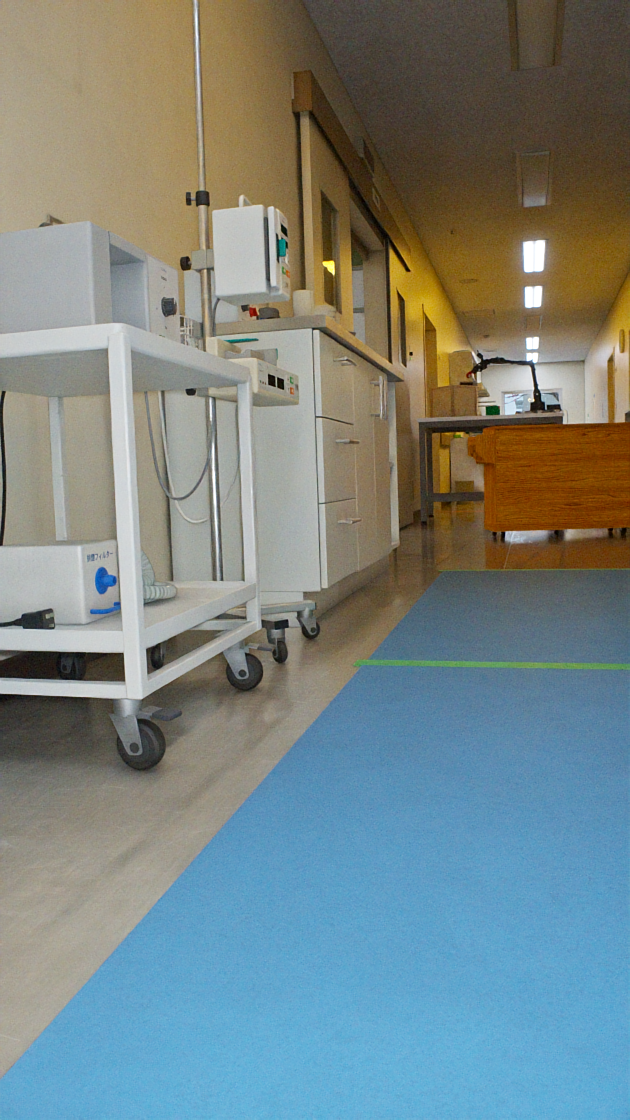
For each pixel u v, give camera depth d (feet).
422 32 14.387
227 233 6.457
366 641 7.113
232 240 6.453
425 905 2.690
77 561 4.338
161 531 8.005
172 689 5.693
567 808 3.421
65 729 4.829
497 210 24.761
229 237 6.457
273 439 7.790
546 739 4.318
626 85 16.563
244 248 6.436
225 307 7.982
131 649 3.918
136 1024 2.126
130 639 3.914
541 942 2.442
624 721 4.564
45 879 2.972
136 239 7.518
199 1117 1.793
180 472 8.046
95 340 3.815
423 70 15.819
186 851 3.177
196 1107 1.824
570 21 14.070
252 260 6.430
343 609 8.860
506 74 16.045
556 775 3.800
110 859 3.124
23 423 5.815
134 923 2.655
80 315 4.208
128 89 7.352
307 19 13.561
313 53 13.929
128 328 3.837
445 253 29.593
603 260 31.079
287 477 7.792
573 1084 1.847
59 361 4.165
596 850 3.026
